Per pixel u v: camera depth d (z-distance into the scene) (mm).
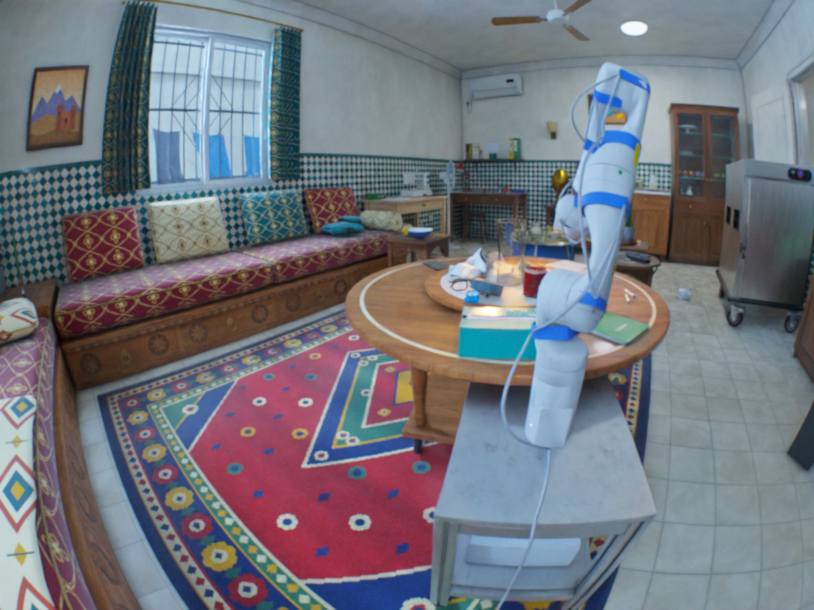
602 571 346
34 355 613
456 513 400
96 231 1512
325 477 944
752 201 1481
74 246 1375
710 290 2409
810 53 983
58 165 1330
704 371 1290
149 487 700
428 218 4806
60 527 198
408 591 523
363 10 2946
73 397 959
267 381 1519
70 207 1444
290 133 2760
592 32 3135
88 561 200
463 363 716
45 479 266
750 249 1520
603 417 581
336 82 3252
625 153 496
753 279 1511
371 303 1100
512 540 493
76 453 611
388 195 4080
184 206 2065
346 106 3404
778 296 1363
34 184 1191
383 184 3991
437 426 1079
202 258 2131
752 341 1407
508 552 481
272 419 1232
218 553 547
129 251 1679
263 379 1533
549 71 4389
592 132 616
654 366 1462
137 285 1466
